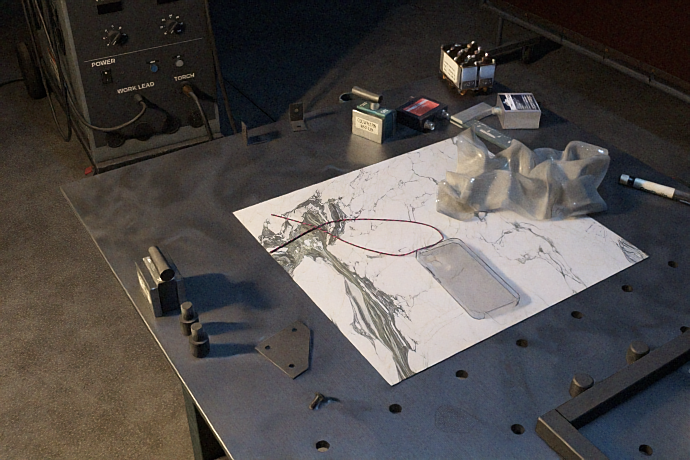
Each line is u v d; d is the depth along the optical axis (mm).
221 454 1643
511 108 1455
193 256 1152
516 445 876
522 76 3643
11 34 4046
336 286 1095
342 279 1108
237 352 993
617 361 981
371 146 1413
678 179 2658
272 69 3694
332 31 4075
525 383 951
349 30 4087
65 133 3193
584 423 894
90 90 2537
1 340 2219
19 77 3625
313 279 1107
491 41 3977
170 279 1006
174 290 1037
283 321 1040
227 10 4318
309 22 4176
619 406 922
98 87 2545
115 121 2639
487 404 924
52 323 2278
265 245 1171
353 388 944
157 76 2627
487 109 1501
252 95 3473
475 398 932
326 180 1321
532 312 1053
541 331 1025
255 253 1158
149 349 2194
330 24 4153
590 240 1184
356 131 1442
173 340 1010
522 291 1088
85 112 2571
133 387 2079
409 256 1151
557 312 1055
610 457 862
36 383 2087
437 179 1321
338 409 918
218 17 4233
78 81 2503
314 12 4295
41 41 3091
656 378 948
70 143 3127
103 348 2196
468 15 4269
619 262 1141
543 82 3593
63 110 3071
